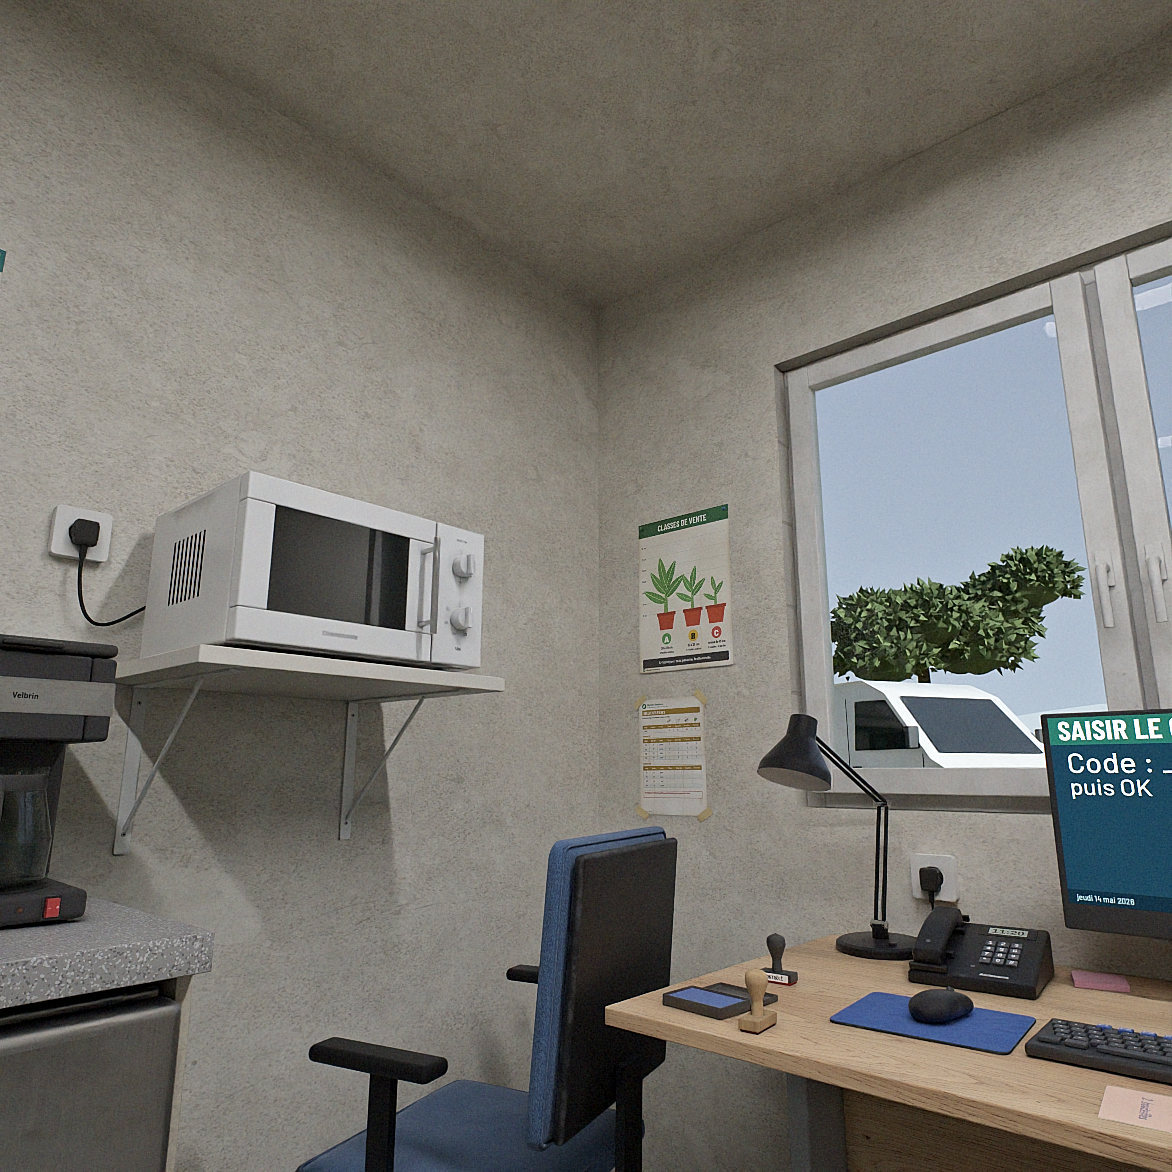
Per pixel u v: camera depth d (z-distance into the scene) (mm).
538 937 2016
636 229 2193
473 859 1903
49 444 1372
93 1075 783
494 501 2121
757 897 1889
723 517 2126
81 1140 769
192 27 1598
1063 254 1668
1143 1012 1181
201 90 1673
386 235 1981
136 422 1482
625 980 1350
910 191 1921
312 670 1234
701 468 2202
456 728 1922
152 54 1606
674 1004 1201
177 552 1354
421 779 1828
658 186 2032
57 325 1408
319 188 1855
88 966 793
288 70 1696
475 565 1491
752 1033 1084
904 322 1901
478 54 1658
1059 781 1344
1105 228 1623
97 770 1355
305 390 1752
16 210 1386
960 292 1800
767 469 2061
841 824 1785
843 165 1961
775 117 1817
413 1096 1699
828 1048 1027
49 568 1345
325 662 1252
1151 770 1258
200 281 1612
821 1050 1020
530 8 1558
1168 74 1592
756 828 1920
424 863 1802
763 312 2148
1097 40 1626
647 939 1432
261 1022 1492
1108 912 1269
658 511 2278
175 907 1413
